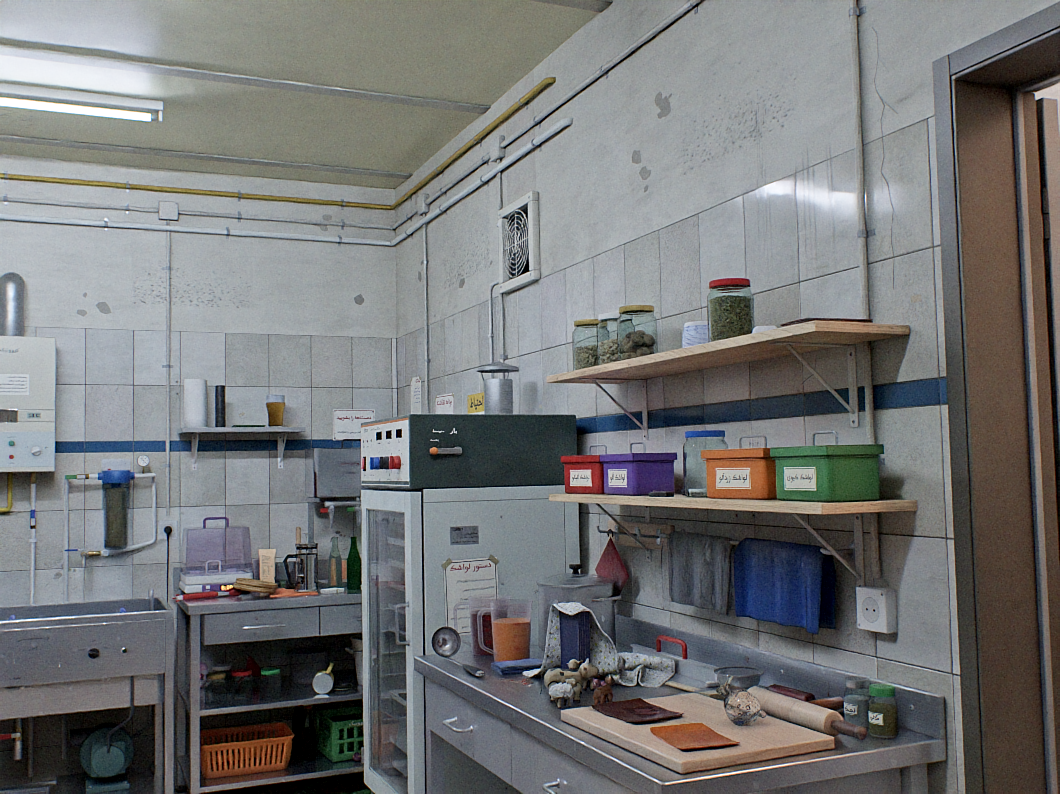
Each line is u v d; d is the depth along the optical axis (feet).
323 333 16.780
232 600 14.176
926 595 6.634
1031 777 6.311
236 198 16.381
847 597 7.301
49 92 12.579
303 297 16.692
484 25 11.048
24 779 14.699
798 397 7.806
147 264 15.796
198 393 15.494
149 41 11.288
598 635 8.364
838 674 7.287
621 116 10.322
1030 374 6.485
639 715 6.877
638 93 10.019
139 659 13.557
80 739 14.160
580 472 9.735
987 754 6.187
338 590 14.838
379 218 17.273
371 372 17.049
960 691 6.377
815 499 6.673
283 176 16.542
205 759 14.105
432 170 15.630
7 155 15.139
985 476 6.325
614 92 10.458
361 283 17.080
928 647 6.616
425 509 10.171
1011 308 6.502
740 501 7.177
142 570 15.486
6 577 14.776
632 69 10.129
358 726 14.980
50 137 14.418
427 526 10.168
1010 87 6.604
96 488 15.314
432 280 15.592
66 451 15.188
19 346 14.401
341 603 14.563
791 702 6.879
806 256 7.732
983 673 6.216
